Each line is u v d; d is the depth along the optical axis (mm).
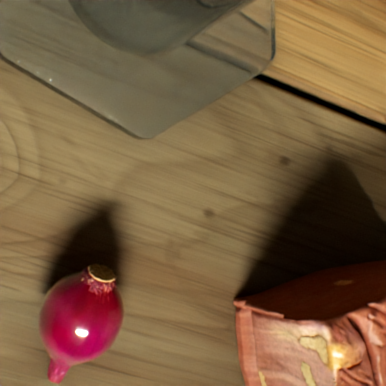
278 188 224
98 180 206
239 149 220
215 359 216
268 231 223
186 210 215
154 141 212
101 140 207
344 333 182
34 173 201
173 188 213
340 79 231
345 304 190
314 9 229
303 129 227
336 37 231
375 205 235
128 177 209
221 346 217
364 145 234
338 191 231
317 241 228
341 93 232
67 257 203
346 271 221
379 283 201
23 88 200
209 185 217
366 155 234
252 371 216
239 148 220
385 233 236
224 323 218
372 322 186
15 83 200
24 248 200
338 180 231
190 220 215
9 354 198
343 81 232
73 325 184
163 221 212
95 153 206
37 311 201
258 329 210
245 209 220
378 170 235
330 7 231
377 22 236
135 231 210
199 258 216
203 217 216
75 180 204
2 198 198
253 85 222
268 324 203
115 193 208
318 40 229
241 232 220
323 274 222
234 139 220
